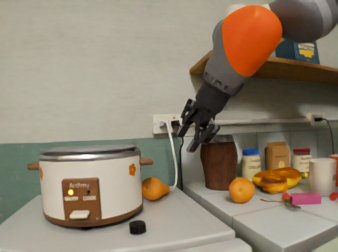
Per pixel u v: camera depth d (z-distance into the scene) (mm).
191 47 899
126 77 823
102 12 808
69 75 767
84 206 389
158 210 540
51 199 408
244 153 799
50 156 409
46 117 739
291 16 446
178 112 870
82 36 785
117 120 806
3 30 697
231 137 735
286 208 482
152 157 834
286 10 449
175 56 879
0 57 694
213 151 709
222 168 699
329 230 343
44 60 743
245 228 419
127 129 814
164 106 856
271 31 411
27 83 724
